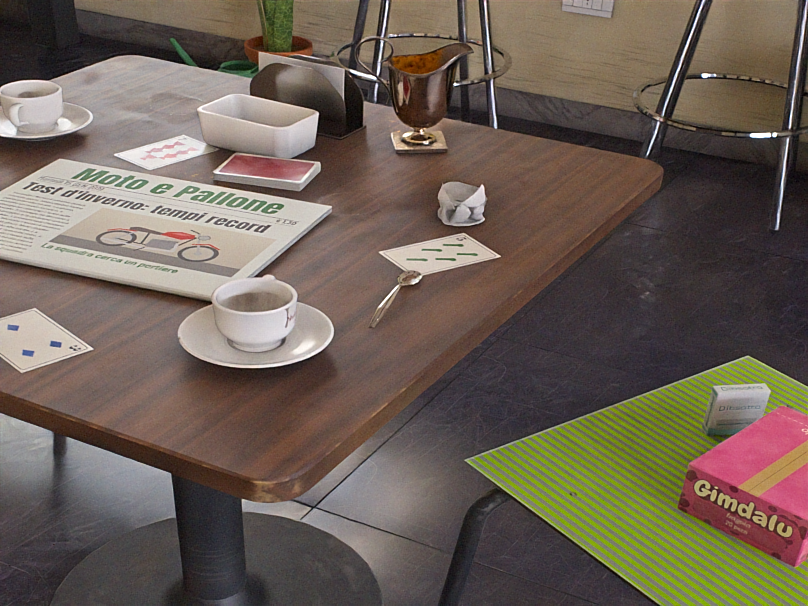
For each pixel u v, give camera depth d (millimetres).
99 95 1477
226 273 1088
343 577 1687
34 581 1697
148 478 1897
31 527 1793
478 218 1192
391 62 1318
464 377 2162
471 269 1117
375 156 1337
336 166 1311
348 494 1873
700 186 2896
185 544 1523
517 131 3170
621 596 1696
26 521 1805
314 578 1679
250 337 954
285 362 945
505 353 2234
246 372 960
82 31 3767
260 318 941
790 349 2269
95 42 3707
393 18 3254
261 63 1385
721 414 1322
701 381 1436
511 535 1800
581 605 1679
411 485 1896
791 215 2769
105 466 1921
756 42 2854
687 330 2320
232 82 1528
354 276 1100
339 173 1296
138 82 1519
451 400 2099
